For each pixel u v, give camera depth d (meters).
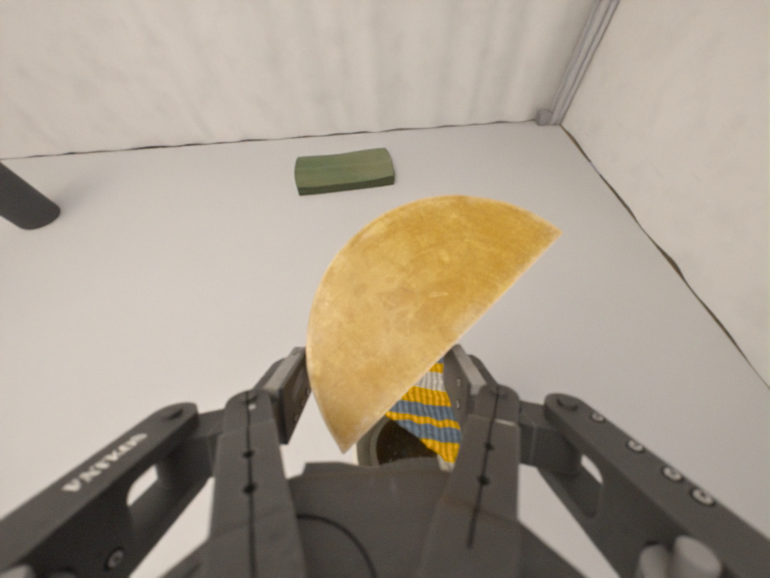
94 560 0.054
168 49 0.557
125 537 0.060
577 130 0.699
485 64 0.640
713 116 0.422
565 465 0.080
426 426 0.197
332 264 0.126
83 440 0.359
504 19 0.575
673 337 0.426
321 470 0.062
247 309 0.458
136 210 0.585
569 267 0.497
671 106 0.477
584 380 0.393
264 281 0.487
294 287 0.480
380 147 0.697
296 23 0.543
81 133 0.665
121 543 0.059
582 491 0.076
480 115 0.734
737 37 0.387
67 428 0.367
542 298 0.464
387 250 0.128
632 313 0.448
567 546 0.301
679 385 0.389
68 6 0.494
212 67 0.590
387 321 0.117
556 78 0.683
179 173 0.650
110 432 0.364
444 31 0.580
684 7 0.443
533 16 0.581
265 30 0.548
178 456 0.076
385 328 0.116
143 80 0.594
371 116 0.703
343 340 0.115
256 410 0.080
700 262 0.458
